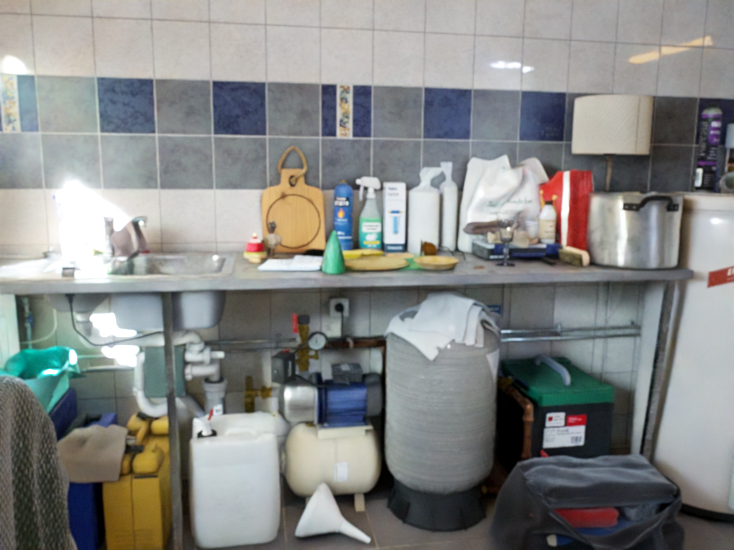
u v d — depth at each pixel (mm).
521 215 2406
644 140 2270
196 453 1966
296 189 2335
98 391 2377
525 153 2506
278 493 2060
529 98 2470
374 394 2245
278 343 2462
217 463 1979
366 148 2393
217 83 2258
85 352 2343
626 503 1924
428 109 2408
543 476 1957
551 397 2255
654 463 2325
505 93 2449
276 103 2306
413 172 2441
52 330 2252
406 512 2196
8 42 2118
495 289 2586
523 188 2397
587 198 2257
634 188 2616
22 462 902
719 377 2117
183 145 2275
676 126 2600
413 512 2190
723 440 2141
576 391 2270
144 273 2209
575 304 2662
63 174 2222
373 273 1909
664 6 2500
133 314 1844
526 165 2338
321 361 2511
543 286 2624
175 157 2278
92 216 2263
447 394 2046
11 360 2121
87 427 2162
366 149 2393
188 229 2330
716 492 2176
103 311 2329
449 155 2454
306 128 2341
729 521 2223
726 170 2666
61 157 2211
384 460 2525
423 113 2407
